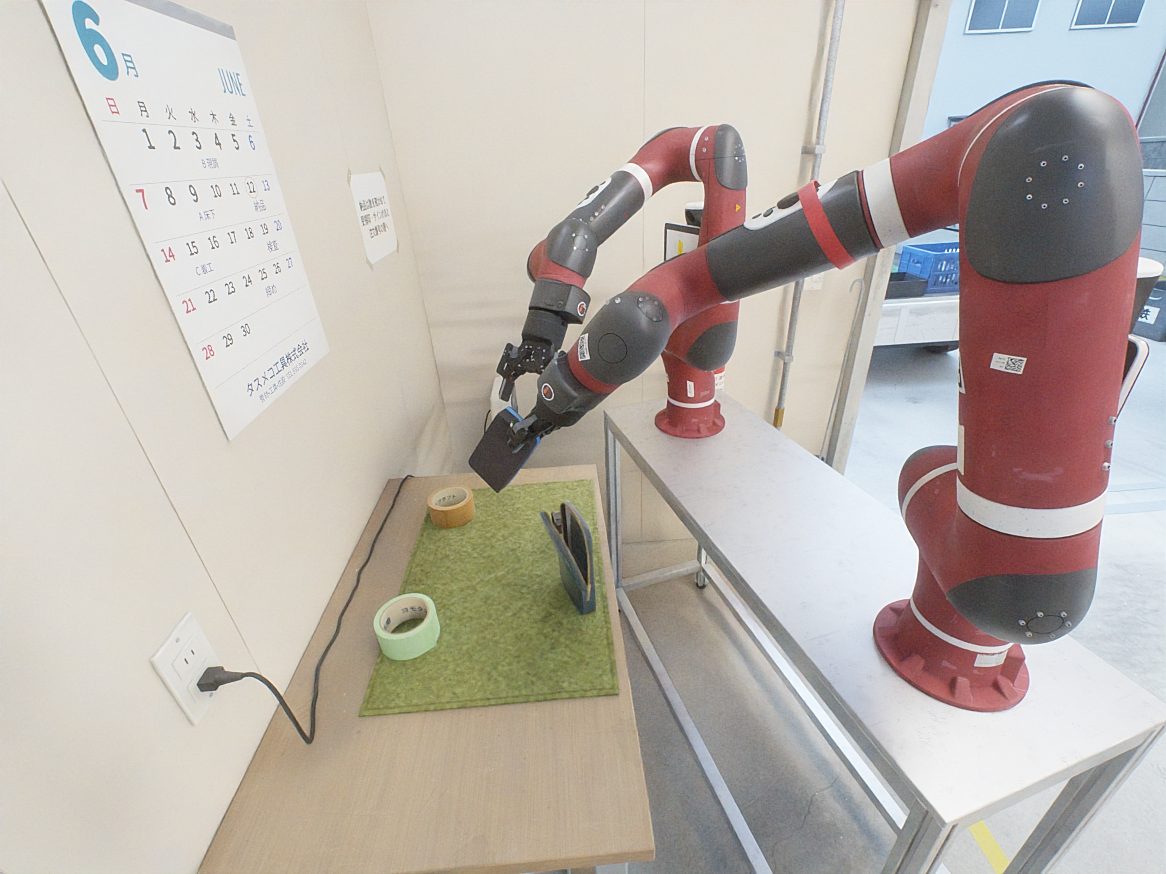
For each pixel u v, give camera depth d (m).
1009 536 0.469
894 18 1.557
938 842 0.657
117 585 0.543
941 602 0.755
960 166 0.439
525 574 1.026
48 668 0.467
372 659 0.872
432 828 0.648
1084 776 0.837
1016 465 0.437
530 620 0.924
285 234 0.927
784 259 0.608
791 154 1.714
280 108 0.949
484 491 1.287
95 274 0.543
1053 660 0.818
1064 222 0.357
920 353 4.409
